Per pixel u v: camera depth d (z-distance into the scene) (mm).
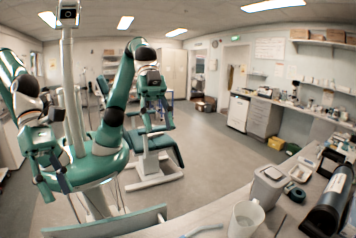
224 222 444
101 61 5060
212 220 453
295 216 426
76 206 1343
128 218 486
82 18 2663
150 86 367
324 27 1803
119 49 4924
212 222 446
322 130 1844
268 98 2752
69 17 419
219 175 2043
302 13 1832
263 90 2850
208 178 1983
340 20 1419
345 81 1732
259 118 2947
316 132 1939
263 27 3001
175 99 6450
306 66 2368
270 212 464
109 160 664
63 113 225
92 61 4900
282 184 411
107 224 451
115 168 662
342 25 1471
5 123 1398
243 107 3277
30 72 3067
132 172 2028
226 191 1747
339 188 361
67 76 521
